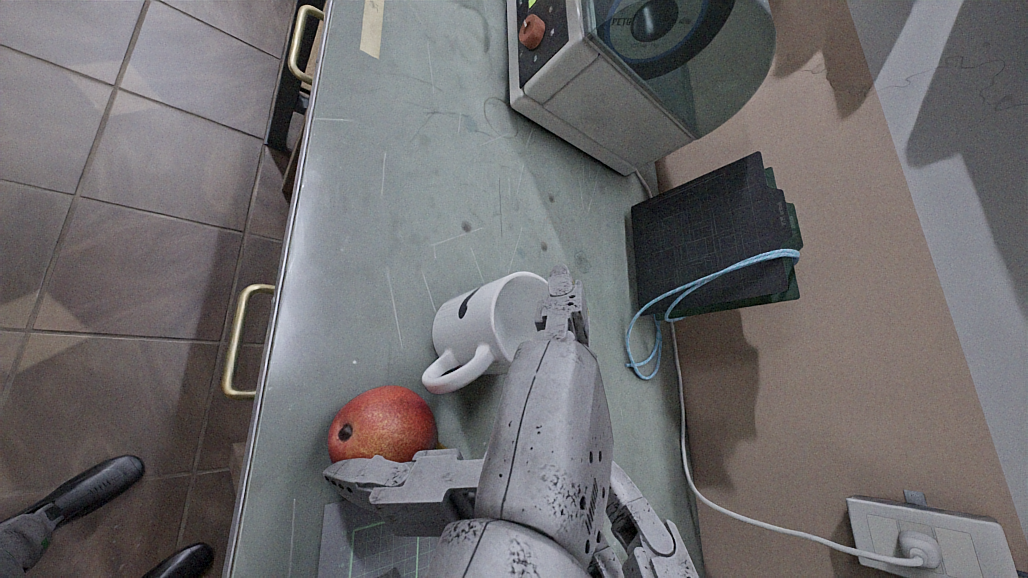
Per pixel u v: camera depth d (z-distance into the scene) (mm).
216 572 770
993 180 402
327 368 265
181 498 758
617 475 209
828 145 525
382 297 303
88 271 738
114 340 742
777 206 424
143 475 730
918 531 376
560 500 117
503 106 457
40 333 684
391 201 327
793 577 476
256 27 1050
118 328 749
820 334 496
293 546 231
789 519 489
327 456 253
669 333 623
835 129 521
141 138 834
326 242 282
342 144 307
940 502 393
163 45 897
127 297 767
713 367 596
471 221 383
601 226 550
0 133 700
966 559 351
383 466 163
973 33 432
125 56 846
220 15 994
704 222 489
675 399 590
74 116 770
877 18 505
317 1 635
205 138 914
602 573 213
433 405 313
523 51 441
